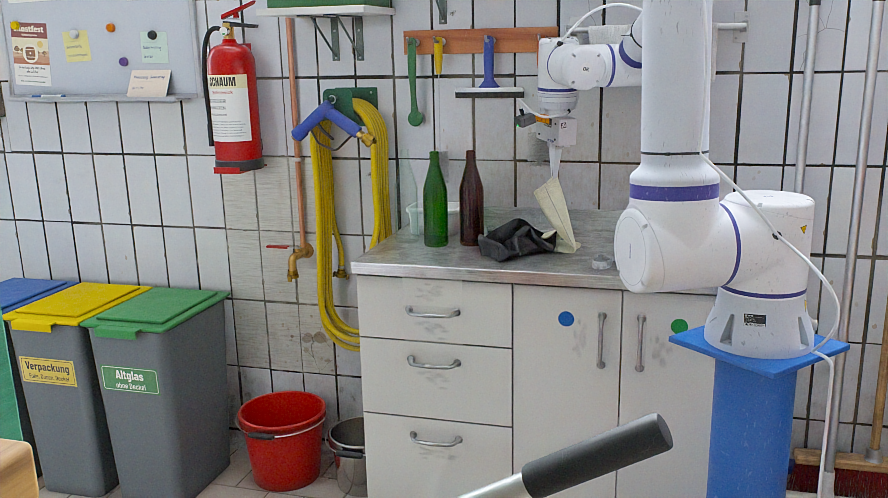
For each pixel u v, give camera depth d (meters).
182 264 2.862
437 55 2.362
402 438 2.234
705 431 1.995
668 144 1.416
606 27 2.065
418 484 2.257
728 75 2.226
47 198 2.949
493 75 2.341
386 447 2.255
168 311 2.484
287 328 2.810
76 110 2.824
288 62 2.538
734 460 1.596
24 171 2.948
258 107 2.552
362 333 2.187
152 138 2.771
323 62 2.534
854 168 2.198
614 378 2.025
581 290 1.992
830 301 2.300
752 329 1.505
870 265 2.249
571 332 2.026
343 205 2.637
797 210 1.452
